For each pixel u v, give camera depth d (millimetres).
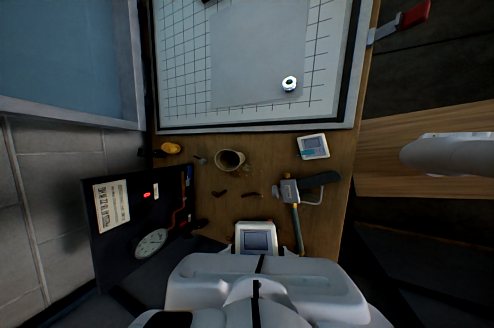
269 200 459
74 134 490
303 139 367
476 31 736
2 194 378
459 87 784
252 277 125
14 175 393
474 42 744
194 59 486
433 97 829
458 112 387
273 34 367
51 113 302
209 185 559
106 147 576
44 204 444
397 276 627
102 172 572
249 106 426
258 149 452
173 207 500
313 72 345
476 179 389
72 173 495
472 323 462
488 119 367
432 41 803
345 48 314
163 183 452
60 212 476
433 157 352
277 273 144
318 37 332
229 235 550
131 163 669
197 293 118
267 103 401
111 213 327
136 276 606
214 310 88
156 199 434
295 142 402
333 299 112
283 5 349
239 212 515
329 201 385
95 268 313
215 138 516
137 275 611
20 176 402
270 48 375
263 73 391
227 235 554
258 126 422
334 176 338
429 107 841
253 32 388
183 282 125
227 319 81
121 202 345
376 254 755
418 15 241
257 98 408
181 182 491
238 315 81
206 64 469
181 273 141
